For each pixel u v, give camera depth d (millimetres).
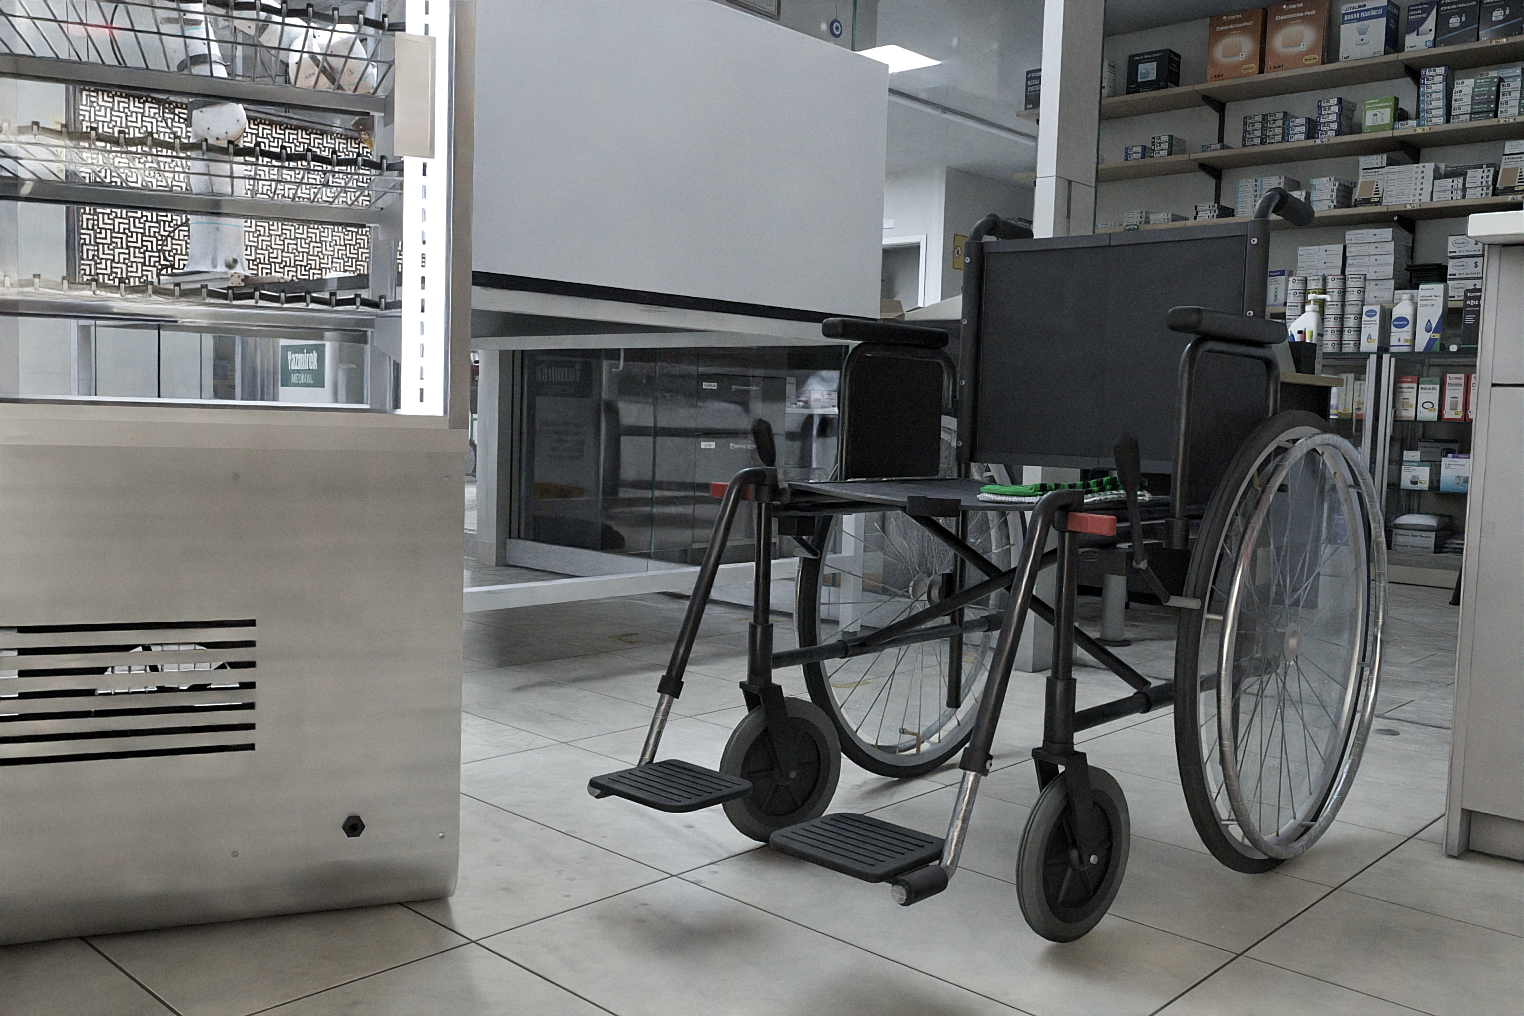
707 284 2892
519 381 4680
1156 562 4169
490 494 4667
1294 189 6173
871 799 1989
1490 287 1745
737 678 2854
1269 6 5991
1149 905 1589
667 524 4604
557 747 2233
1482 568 1763
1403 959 1451
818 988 1331
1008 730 2458
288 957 1364
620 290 2717
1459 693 1786
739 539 4881
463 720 2400
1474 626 1772
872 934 1473
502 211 2482
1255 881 1685
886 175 11000
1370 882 1695
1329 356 5164
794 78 3050
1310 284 5267
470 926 1460
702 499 4722
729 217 2927
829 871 1671
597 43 2619
